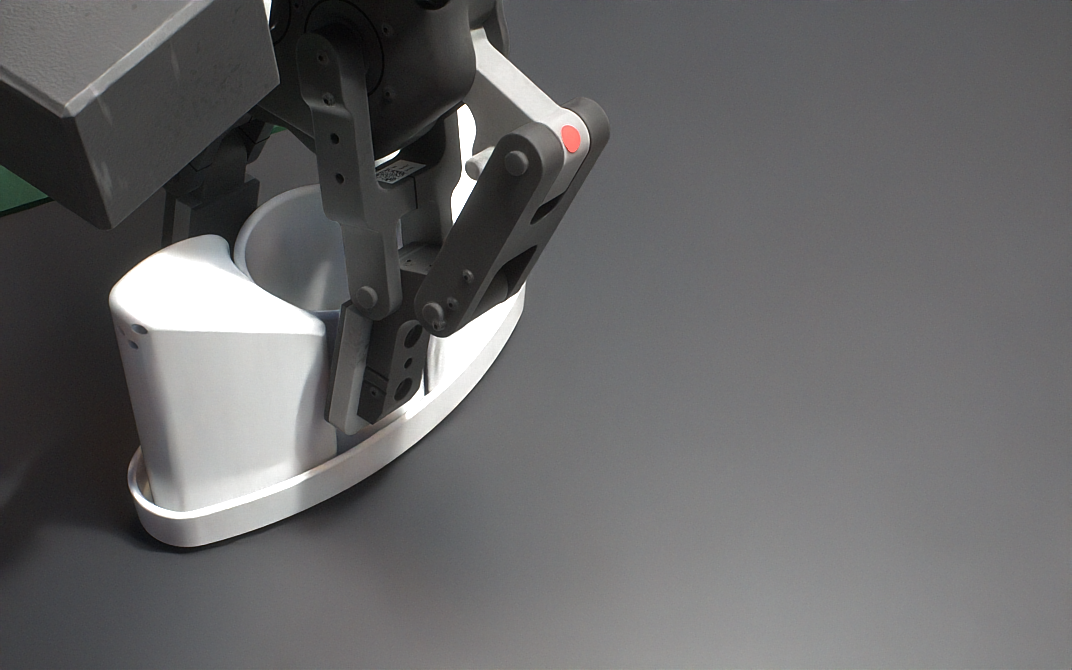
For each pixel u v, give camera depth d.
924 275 0.547
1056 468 0.504
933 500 0.496
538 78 0.594
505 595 0.473
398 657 0.460
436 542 0.482
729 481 0.498
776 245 0.552
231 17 0.330
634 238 0.552
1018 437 0.511
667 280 0.542
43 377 0.511
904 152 0.579
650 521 0.489
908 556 0.485
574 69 0.597
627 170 0.570
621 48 0.604
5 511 0.483
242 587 0.471
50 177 0.330
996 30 0.617
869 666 0.464
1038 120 0.590
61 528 0.480
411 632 0.465
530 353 0.523
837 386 0.519
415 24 0.385
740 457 0.503
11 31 0.318
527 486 0.494
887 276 0.546
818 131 0.584
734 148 0.577
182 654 0.459
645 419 0.510
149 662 0.457
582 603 0.472
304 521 0.484
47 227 0.546
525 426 0.507
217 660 0.458
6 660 0.456
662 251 0.549
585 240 0.551
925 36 0.614
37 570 0.472
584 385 0.516
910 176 0.573
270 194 0.558
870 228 0.558
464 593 0.473
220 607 0.467
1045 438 0.511
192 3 0.321
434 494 0.491
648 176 0.568
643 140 0.578
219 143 0.440
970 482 0.500
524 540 0.483
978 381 0.522
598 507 0.491
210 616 0.466
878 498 0.496
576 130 0.388
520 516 0.488
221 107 0.340
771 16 0.617
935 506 0.495
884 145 0.581
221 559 0.476
